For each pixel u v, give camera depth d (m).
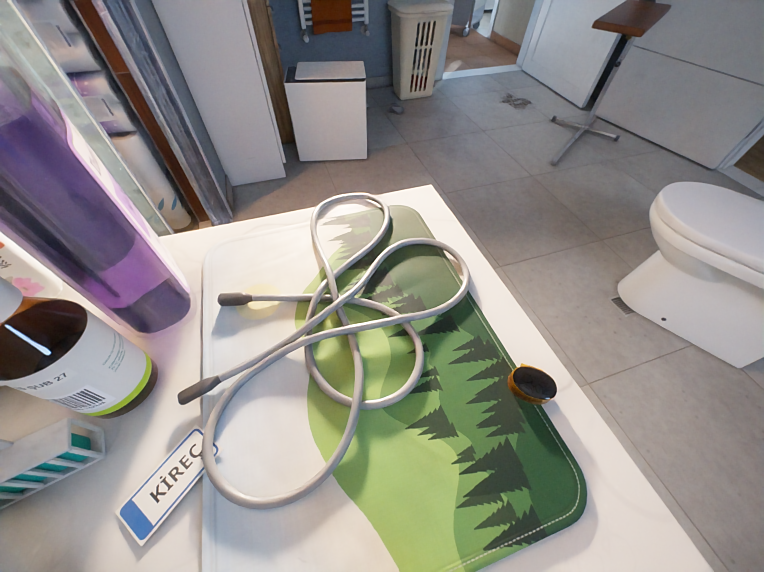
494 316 0.284
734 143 1.859
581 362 1.185
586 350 1.216
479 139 2.198
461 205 1.749
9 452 0.182
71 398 0.190
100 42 1.027
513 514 0.193
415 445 0.215
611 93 2.284
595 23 1.436
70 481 0.203
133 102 1.173
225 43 1.335
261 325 0.271
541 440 0.218
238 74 1.431
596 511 0.197
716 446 1.014
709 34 1.775
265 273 0.307
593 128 2.247
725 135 1.878
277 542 0.183
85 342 0.181
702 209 1.050
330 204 0.379
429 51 2.360
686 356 1.206
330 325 0.272
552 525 0.190
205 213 1.609
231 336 0.264
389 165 1.983
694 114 1.956
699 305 1.156
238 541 0.183
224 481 0.196
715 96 1.850
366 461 0.209
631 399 1.103
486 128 2.297
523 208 1.740
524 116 2.423
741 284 1.038
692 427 1.048
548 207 1.748
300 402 0.232
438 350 0.259
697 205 1.063
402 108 2.415
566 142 2.189
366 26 2.312
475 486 0.201
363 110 1.769
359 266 0.314
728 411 1.082
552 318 1.303
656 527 0.193
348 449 0.213
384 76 2.669
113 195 0.189
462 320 0.277
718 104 1.852
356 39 2.414
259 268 0.311
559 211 1.728
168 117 1.221
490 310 0.288
